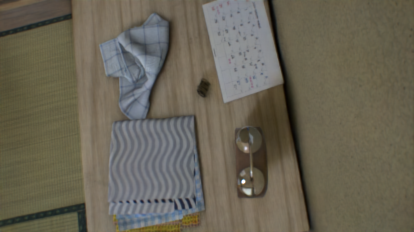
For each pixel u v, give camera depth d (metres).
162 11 0.617
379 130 0.292
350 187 0.375
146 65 0.563
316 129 0.467
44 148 1.511
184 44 0.605
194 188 0.551
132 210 0.540
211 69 0.596
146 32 0.590
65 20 1.616
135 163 0.551
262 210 0.551
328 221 0.470
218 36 0.604
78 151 1.504
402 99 0.249
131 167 0.550
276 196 0.554
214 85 0.590
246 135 0.448
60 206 1.464
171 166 0.548
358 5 0.298
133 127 0.567
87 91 0.595
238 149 0.460
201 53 0.601
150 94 0.591
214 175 0.563
